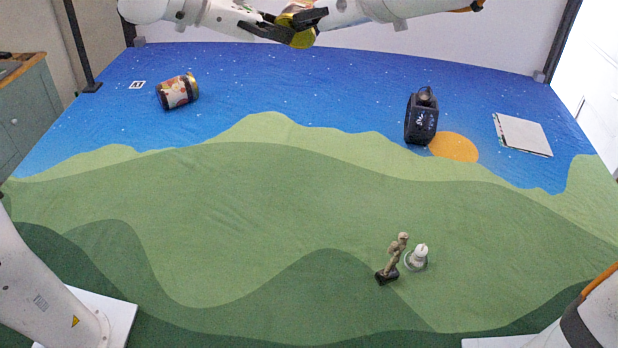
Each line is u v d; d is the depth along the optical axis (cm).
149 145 86.7
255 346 52.9
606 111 111.9
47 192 73.2
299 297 59.7
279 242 67.8
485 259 65.8
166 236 67.3
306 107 100.3
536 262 64.9
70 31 197.8
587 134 126.2
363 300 59.7
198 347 52.0
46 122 164.0
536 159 89.0
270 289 60.6
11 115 137.2
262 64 118.3
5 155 136.7
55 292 38.7
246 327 55.2
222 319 55.9
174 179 78.5
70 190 74.2
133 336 51.8
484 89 114.6
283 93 105.3
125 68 117.2
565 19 104.5
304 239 68.6
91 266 60.6
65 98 219.1
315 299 59.6
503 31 116.2
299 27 56.5
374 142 90.4
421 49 126.9
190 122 93.9
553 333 26.9
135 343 51.0
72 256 61.6
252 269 63.3
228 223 70.5
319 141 89.8
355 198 76.6
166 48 128.3
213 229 69.2
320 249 67.1
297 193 77.0
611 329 20.2
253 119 95.5
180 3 50.2
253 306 58.1
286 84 109.1
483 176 83.1
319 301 59.3
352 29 124.5
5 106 132.8
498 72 125.8
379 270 61.8
